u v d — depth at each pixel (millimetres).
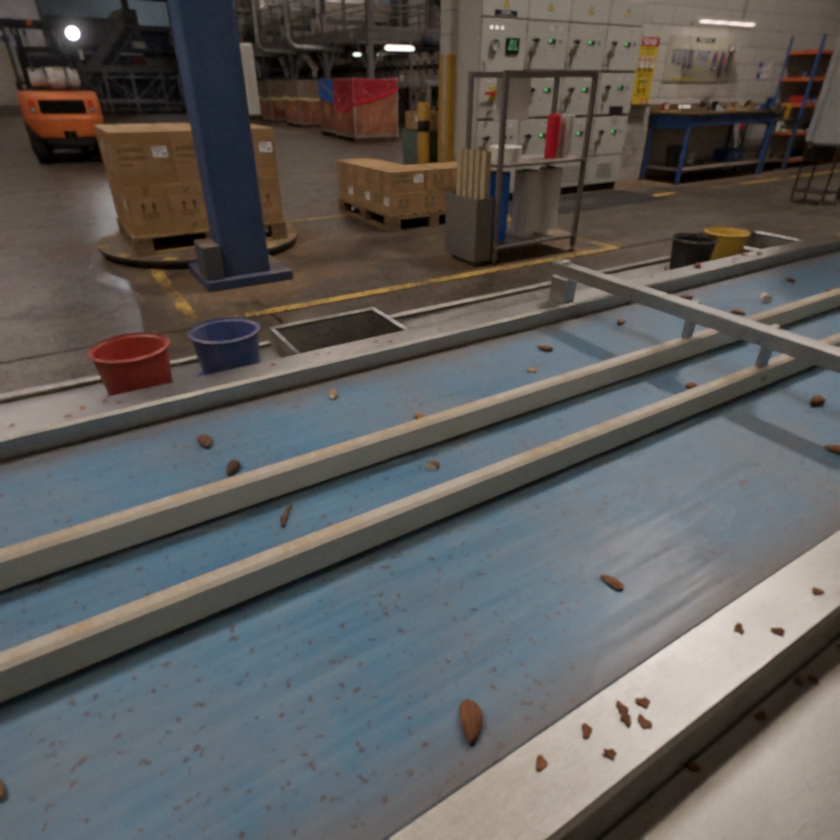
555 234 4728
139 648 383
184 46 3232
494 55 5930
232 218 3756
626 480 547
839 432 623
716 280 1106
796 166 9752
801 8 8686
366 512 505
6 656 342
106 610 411
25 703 350
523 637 391
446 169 5466
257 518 498
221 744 328
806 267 1187
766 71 8880
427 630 396
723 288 1066
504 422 641
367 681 362
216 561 453
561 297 915
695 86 8231
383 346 765
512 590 427
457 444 601
